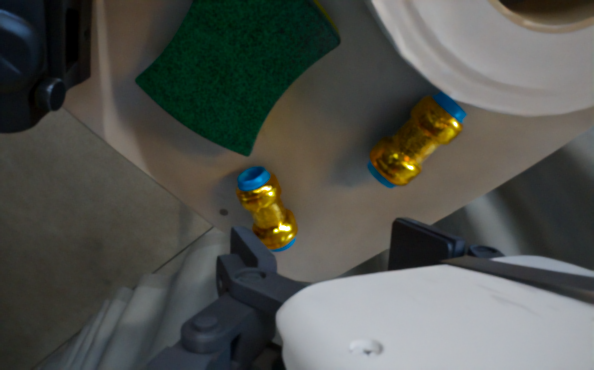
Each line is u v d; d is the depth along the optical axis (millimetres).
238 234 139
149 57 206
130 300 1221
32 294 1562
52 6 160
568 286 78
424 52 146
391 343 64
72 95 221
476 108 213
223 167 245
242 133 199
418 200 251
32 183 1201
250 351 102
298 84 210
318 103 216
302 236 276
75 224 1294
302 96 214
